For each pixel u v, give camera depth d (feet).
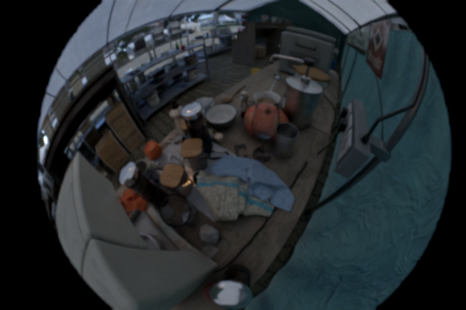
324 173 4.378
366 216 1.097
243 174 1.530
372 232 0.823
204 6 8.018
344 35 9.234
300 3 8.743
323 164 4.591
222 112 2.141
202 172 1.432
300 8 9.501
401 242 0.277
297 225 3.419
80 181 0.260
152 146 1.549
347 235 1.275
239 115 2.201
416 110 0.432
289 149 1.546
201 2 6.772
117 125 3.966
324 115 2.218
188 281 0.399
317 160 1.665
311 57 2.519
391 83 1.137
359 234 1.048
